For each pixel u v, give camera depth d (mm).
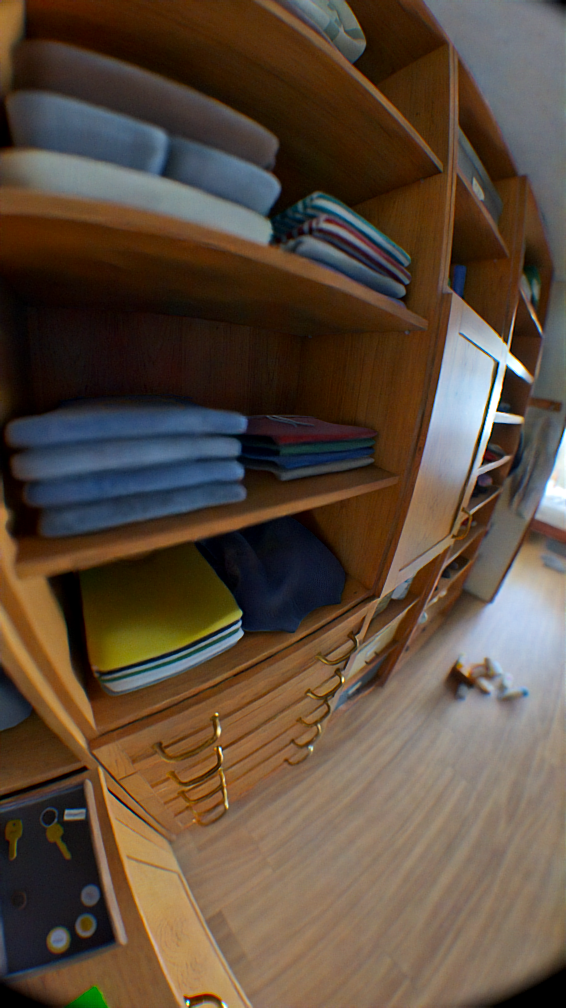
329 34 185
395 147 304
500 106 379
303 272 275
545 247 755
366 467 588
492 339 584
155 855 394
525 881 433
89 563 253
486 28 204
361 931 408
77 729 292
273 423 579
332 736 1060
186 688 402
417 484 555
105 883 174
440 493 687
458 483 762
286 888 536
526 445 1568
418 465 537
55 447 232
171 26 134
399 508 588
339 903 489
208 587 504
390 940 373
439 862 566
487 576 1892
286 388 753
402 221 424
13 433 194
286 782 874
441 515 758
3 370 251
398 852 619
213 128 179
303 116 270
